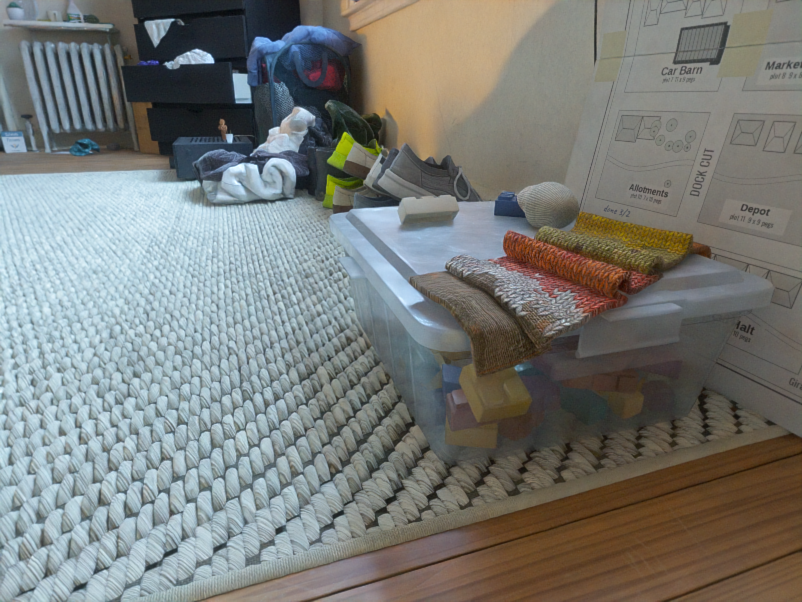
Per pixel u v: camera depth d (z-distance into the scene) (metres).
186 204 1.672
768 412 0.555
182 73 2.643
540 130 1.068
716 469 0.488
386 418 0.554
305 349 0.712
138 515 0.439
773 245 0.553
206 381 0.633
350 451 0.519
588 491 0.459
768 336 0.556
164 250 1.165
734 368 0.589
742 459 0.502
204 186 1.737
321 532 0.412
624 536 0.412
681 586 0.370
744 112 0.584
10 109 3.224
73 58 3.084
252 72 2.086
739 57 0.590
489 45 1.222
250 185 1.639
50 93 3.160
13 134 3.179
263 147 1.929
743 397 0.579
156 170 2.427
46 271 1.029
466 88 1.357
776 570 0.383
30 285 0.954
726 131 0.602
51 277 0.982
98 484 0.464
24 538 0.400
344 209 1.491
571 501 0.448
